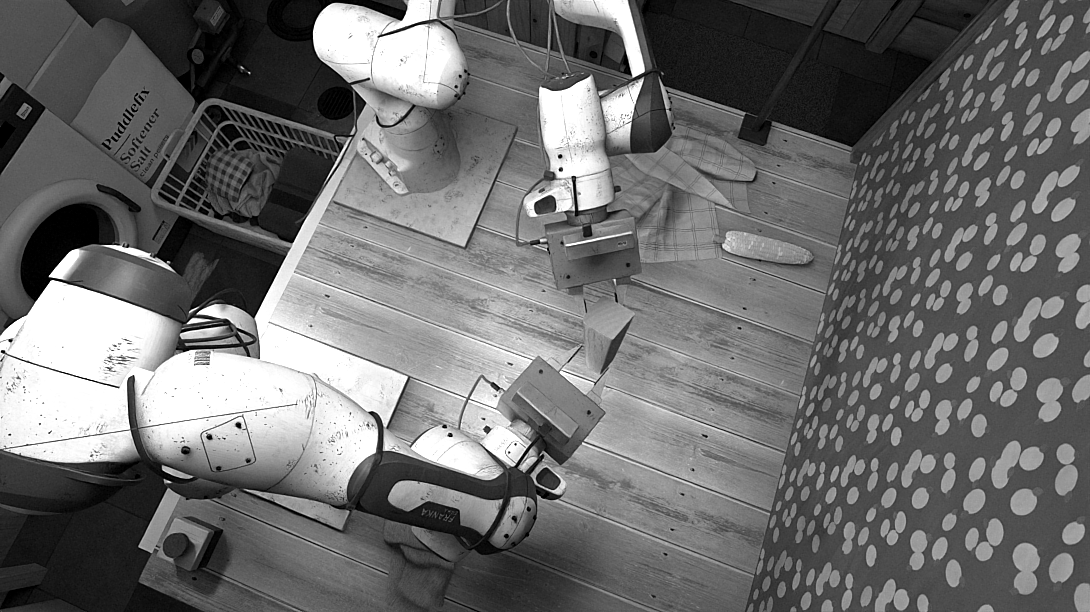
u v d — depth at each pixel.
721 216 1.258
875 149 1.218
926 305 0.821
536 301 1.205
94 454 0.445
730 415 1.144
